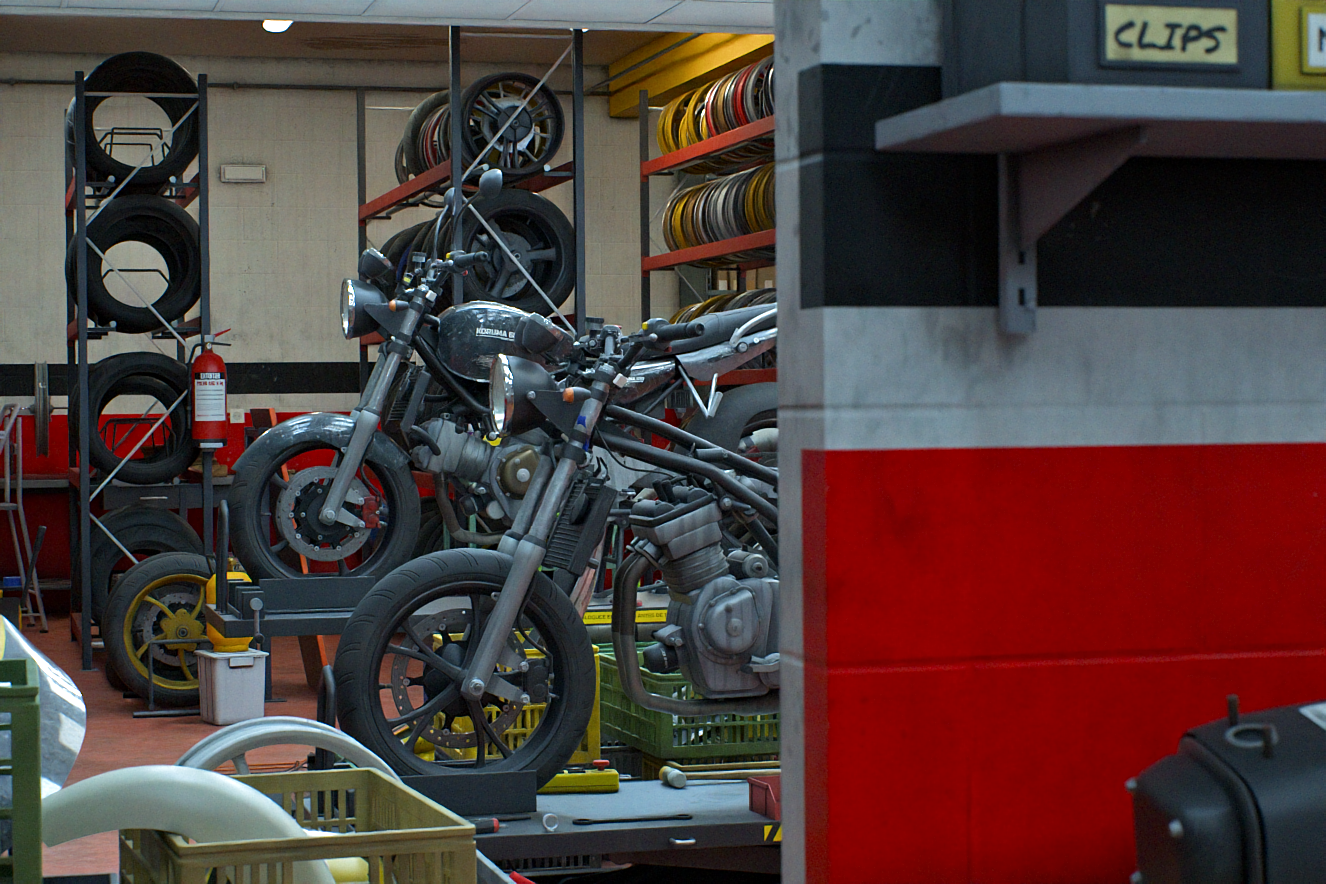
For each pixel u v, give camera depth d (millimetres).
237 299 15093
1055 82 1732
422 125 12577
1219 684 2049
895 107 1970
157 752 8815
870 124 1965
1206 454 2043
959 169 1985
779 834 5526
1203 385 2042
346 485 7702
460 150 11179
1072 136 1831
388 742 5580
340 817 3913
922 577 1981
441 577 5600
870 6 1964
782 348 2060
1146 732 2032
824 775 1971
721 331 8007
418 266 8003
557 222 11388
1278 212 2058
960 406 1987
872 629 1970
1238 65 1739
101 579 11642
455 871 3369
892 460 1973
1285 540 2063
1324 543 2072
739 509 5711
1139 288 2026
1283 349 2060
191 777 3361
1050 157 1900
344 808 3915
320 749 5658
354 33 14196
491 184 7560
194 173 15018
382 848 3337
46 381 14264
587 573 6460
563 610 5674
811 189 1982
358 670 5554
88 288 11613
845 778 1966
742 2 10068
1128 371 2024
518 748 5716
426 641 9460
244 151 15093
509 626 5579
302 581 7687
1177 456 2037
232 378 15091
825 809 1970
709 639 5684
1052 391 2008
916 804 1982
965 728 1992
